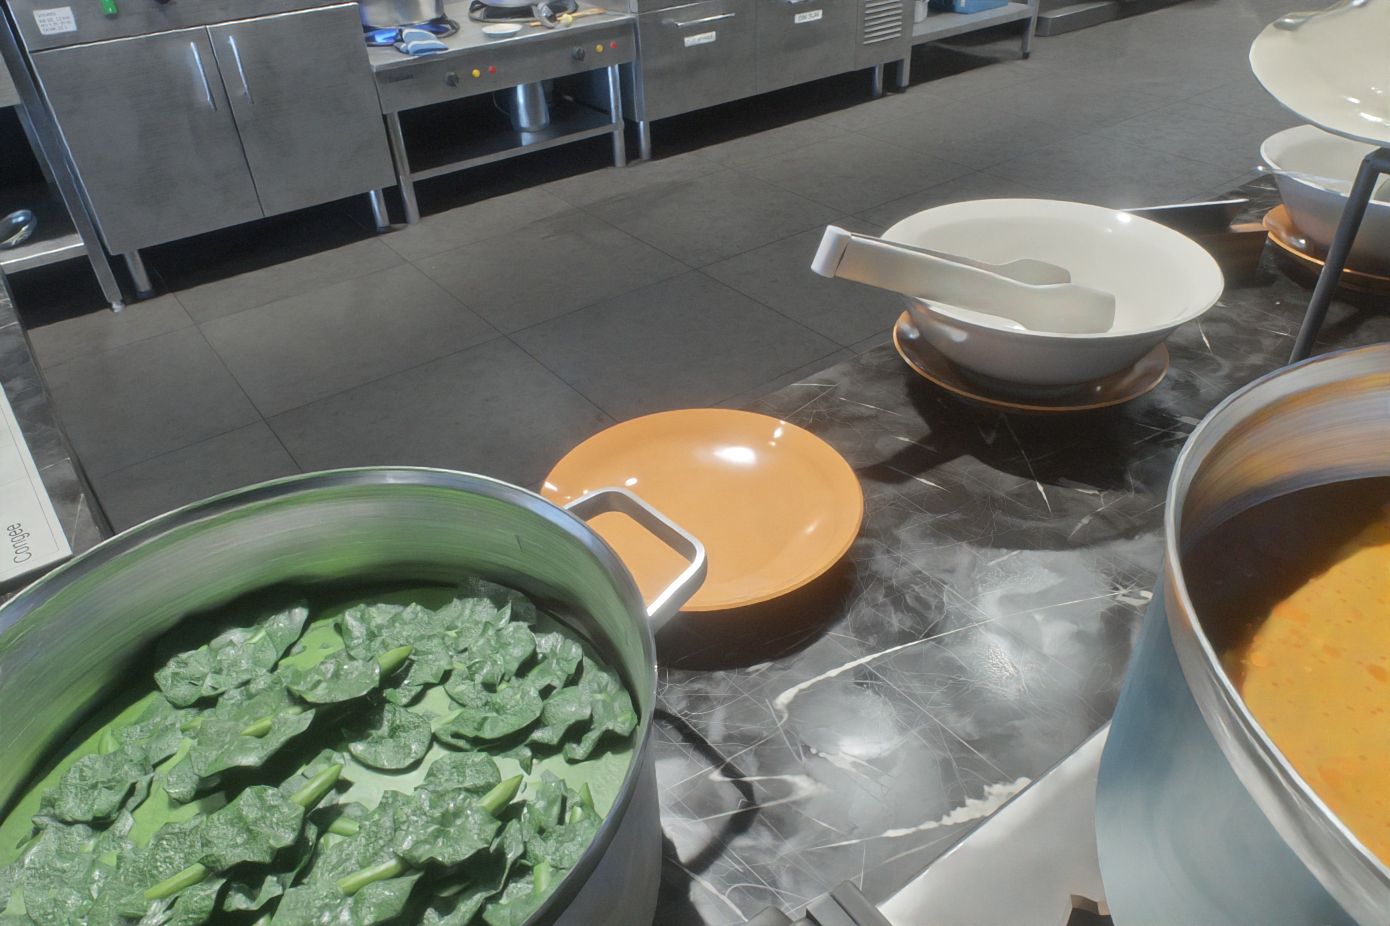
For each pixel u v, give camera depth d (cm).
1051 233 70.6
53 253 248.7
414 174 301.3
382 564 44.4
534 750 36.1
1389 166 43.9
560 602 41.9
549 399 217.7
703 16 329.9
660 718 44.6
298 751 35.8
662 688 46.0
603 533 54.0
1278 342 70.5
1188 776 20.5
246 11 248.9
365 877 30.5
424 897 31.1
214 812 34.0
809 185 322.8
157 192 255.4
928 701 44.8
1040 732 43.1
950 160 337.6
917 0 404.6
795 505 55.3
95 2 229.5
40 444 65.7
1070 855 31.3
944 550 53.3
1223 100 382.7
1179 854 21.0
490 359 233.9
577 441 203.5
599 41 312.3
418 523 42.9
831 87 420.4
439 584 45.0
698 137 370.0
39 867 32.5
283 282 275.4
